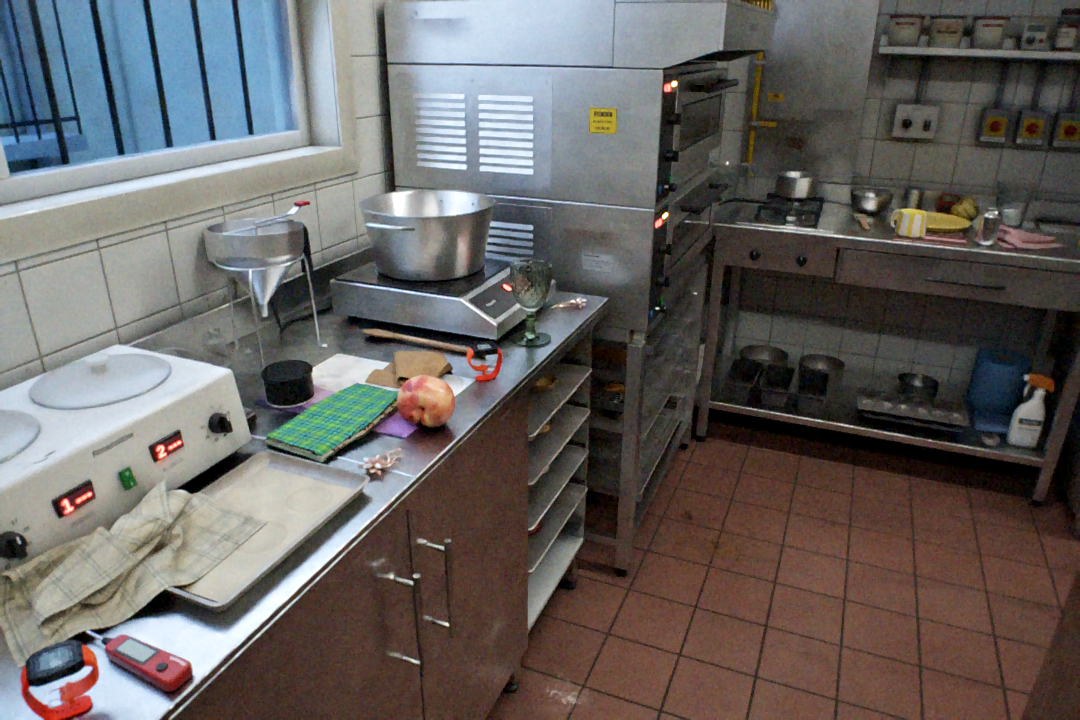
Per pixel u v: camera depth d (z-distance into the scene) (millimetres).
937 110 2716
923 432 2727
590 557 2359
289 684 926
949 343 3064
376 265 1735
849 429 2776
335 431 1200
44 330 1227
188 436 1062
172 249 1444
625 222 1856
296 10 1759
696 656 1976
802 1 2815
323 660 989
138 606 835
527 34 1779
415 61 1916
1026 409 2576
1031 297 2357
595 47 1729
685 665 1947
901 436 2709
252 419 1246
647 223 1835
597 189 1853
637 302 1922
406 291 1621
